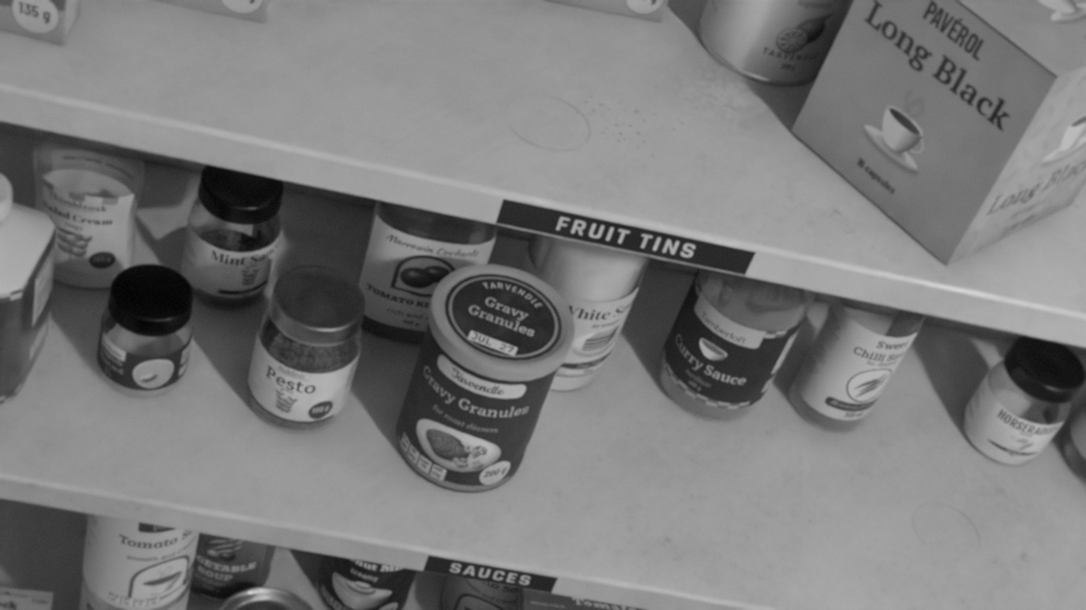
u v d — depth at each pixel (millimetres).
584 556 1002
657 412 1107
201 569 1245
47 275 961
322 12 852
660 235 800
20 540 1261
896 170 837
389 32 854
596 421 1086
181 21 815
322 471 997
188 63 793
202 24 818
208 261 1042
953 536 1095
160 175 1148
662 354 1121
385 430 1033
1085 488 1163
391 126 799
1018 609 1063
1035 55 759
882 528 1084
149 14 813
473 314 958
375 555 978
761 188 840
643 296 1188
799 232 822
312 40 832
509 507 1015
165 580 1098
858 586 1042
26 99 751
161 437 984
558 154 817
